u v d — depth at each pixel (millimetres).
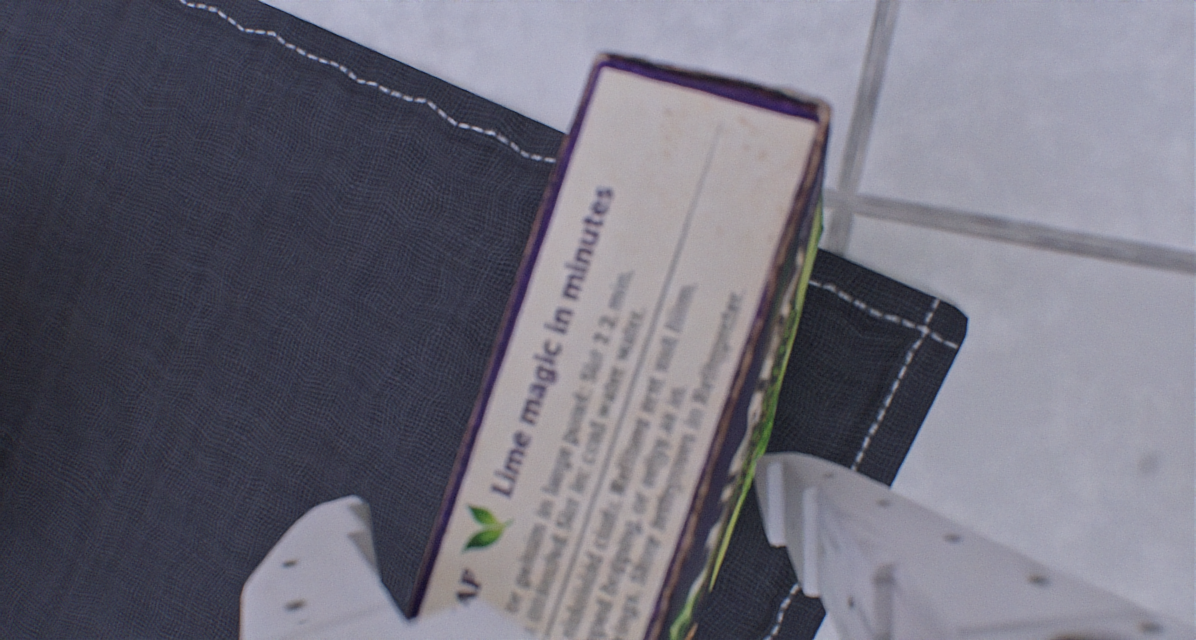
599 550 87
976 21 151
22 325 197
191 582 182
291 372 179
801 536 99
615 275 88
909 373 149
